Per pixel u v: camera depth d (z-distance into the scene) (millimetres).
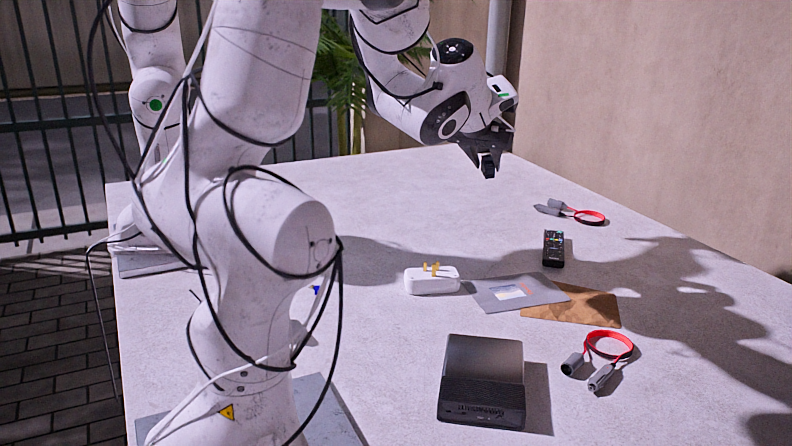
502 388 905
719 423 901
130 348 1049
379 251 1415
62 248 3136
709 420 907
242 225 590
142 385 959
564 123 2185
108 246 1355
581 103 2091
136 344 1060
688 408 931
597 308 1192
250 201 599
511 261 1379
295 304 1192
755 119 1535
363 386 966
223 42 607
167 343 1064
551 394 956
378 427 882
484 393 893
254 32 604
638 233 1534
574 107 2126
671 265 1374
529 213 1644
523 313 1172
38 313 2566
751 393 966
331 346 1065
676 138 1760
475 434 872
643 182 1897
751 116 1543
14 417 1986
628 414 916
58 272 2898
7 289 2749
